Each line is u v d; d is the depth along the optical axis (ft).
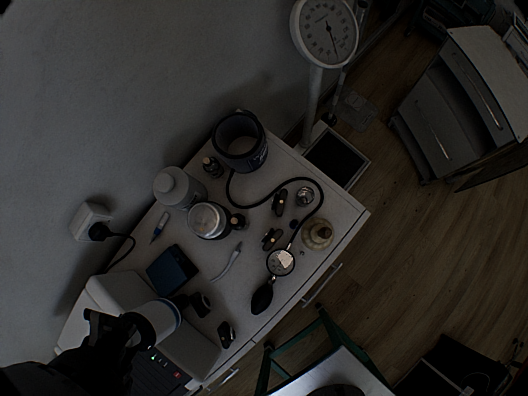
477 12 3.619
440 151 3.424
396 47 5.071
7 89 0.582
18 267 1.161
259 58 2.161
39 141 0.941
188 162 2.388
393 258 4.362
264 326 2.101
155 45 1.204
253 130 2.185
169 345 1.593
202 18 1.307
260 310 2.000
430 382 3.050
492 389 1.422
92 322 0.593
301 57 2.807
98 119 1.237
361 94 4.922
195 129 2.196
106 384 0.425
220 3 1.305
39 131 0.908
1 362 0.846
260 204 2.254
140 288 2.030
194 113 2.015
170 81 1.528
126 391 0.484
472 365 2.404
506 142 1.955
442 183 4.490
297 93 3.587
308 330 3.665
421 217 4.430
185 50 1.421
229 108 2.412
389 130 4.754
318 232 1.933
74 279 1.949
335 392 2.162
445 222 4.361
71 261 1.771
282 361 4.208
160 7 1.016
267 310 2.116
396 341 4.065
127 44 1.045
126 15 0.898
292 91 3.381
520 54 2.438
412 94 3.436
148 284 2.230
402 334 4.078
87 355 0.480
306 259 2.163
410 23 4.699
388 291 4.267
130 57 1.127
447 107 2.805
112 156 1.544
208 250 2.241
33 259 1.300
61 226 1.453
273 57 2.333
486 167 3.434
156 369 1.583
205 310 2.039
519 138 1.703
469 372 2.329
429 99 3.103
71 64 0.844
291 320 4.339
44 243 1.355
